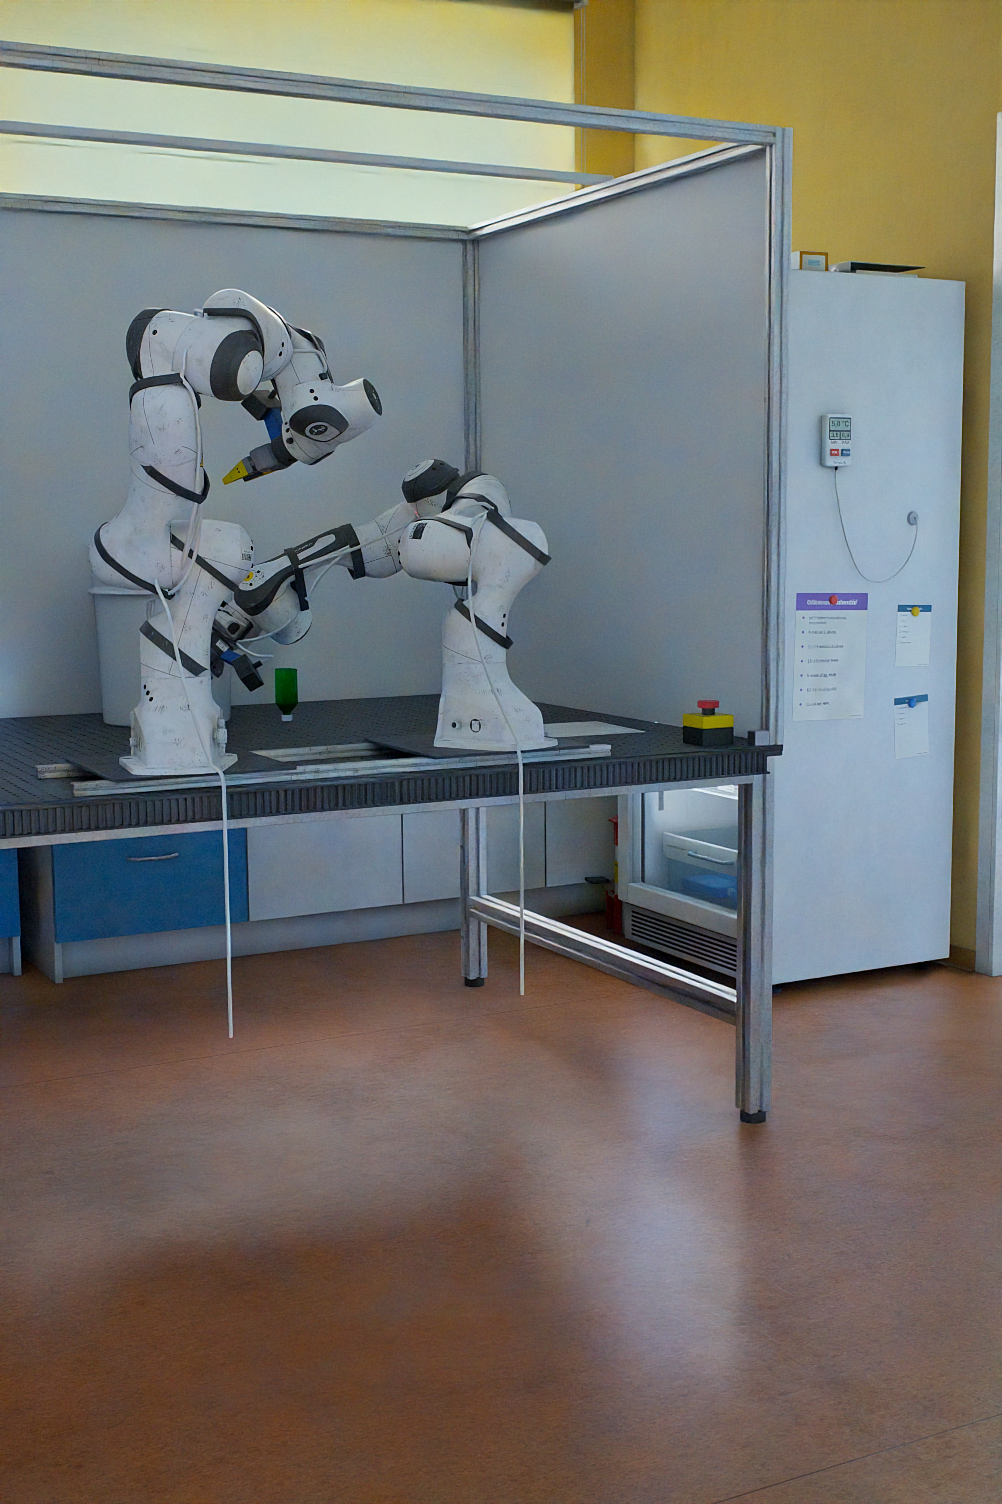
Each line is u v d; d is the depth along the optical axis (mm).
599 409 3858
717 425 3480
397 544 3523
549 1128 3428
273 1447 2253
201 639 2922
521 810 3054
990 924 4524
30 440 3894
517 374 4166
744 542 3428
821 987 4444
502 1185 3136
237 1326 2593
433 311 4287
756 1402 2358
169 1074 3784
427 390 4302
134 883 4590
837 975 4559
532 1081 3717
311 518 4204
